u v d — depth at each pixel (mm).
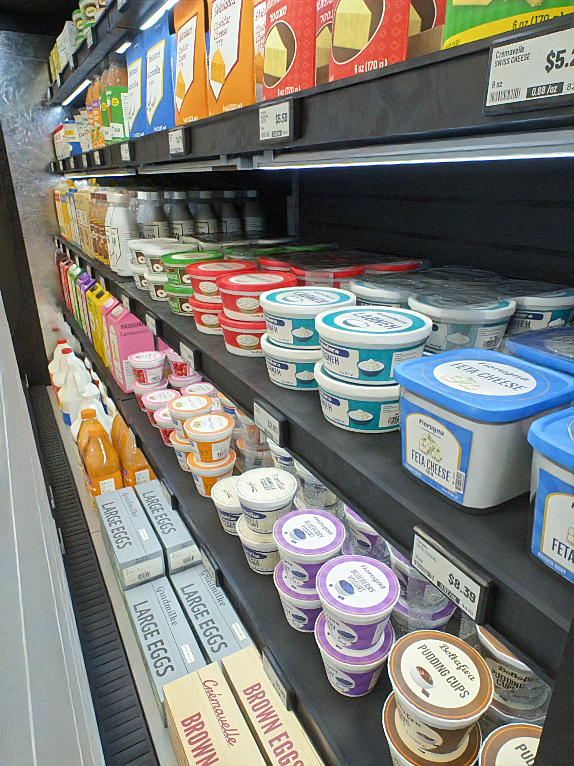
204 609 1092
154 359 1237
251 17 599
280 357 593
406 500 388
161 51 868
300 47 501
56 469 1735
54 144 2162
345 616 515
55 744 160
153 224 1290
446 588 346
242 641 1015
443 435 375
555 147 310
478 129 465
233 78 633
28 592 181
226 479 869
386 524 414
